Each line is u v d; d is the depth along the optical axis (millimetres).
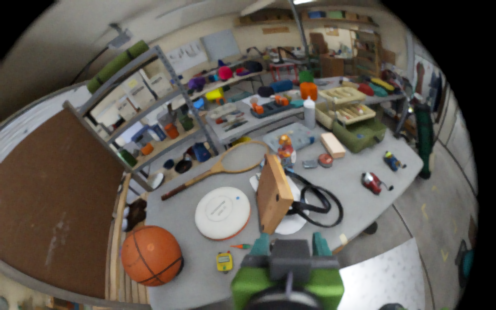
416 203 621
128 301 687
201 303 494
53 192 345
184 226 712
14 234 142
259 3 1258
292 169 621
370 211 397
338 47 1854
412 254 218
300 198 497
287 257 97
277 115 919
